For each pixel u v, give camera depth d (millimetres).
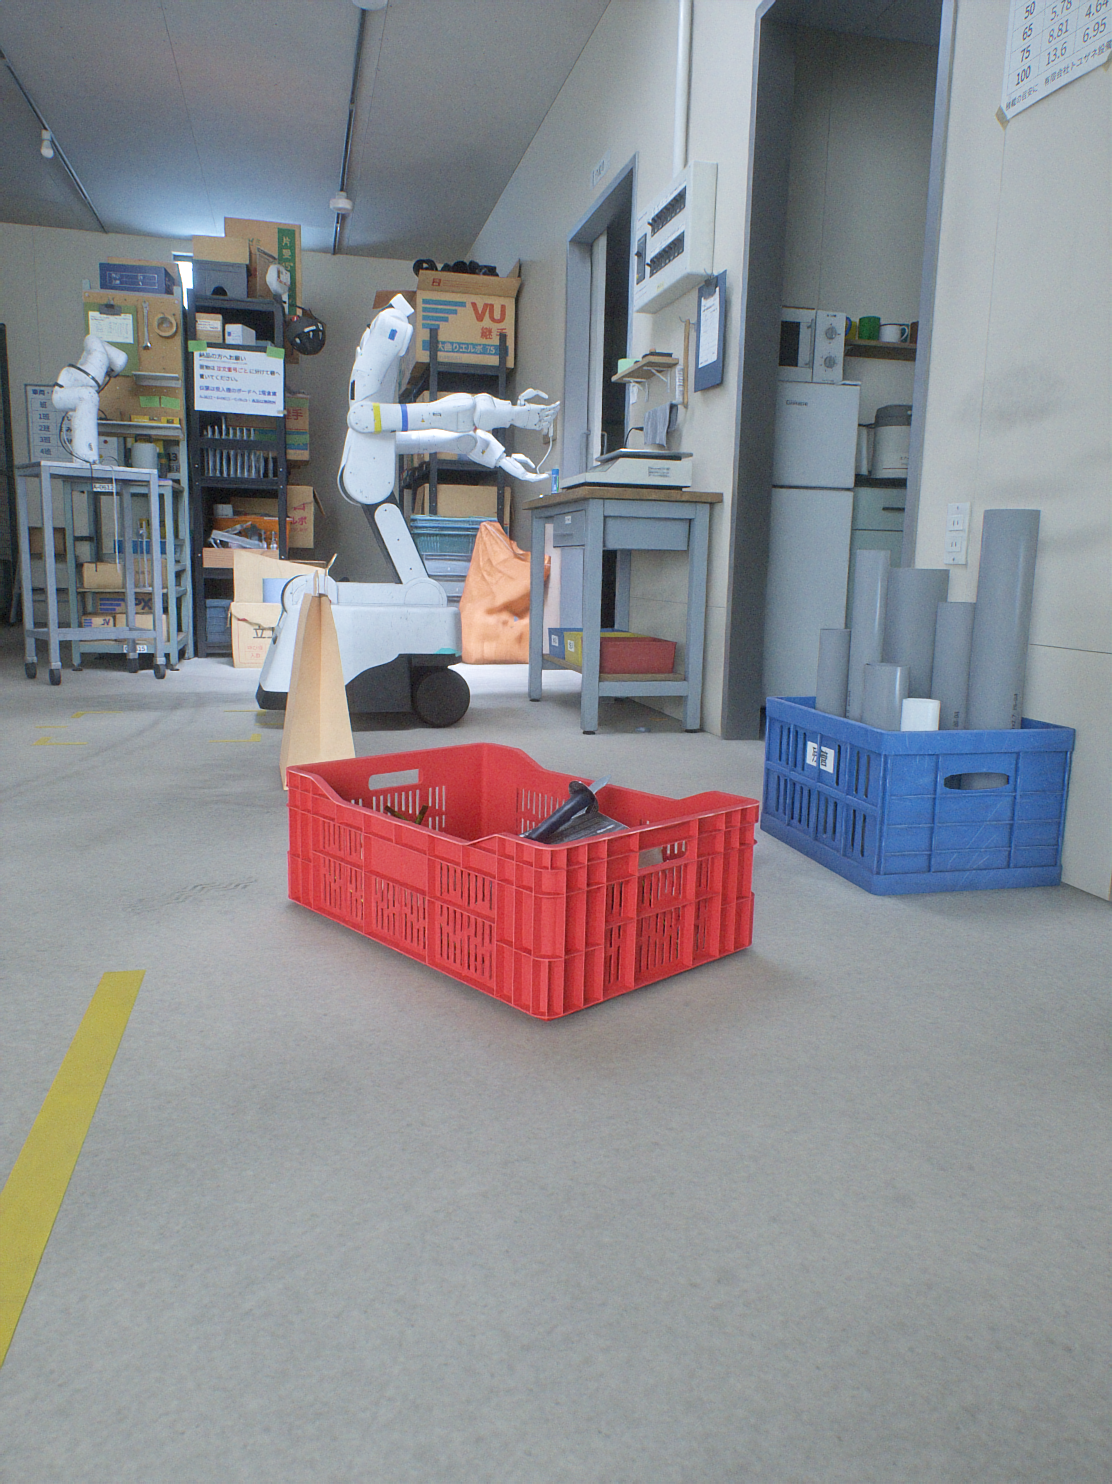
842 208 4096
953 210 2122
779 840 2083
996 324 1997
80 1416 657
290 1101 1040
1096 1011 1302
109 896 1648
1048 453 1865
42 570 7897
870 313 4190
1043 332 1873
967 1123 1030
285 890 1697
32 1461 625
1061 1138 1007
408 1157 948
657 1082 1096
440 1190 899
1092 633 1768
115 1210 863
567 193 5063
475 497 6208
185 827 2074
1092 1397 692
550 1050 1162
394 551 3436
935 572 2018
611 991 1290
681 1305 767
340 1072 1101
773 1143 985
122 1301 758
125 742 2989
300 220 7264
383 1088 1070
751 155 3025
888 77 4058
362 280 8112
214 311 5520
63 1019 1211
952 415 2134
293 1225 848
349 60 4920
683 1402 679
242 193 6755
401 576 3456
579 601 5313
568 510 3469
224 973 1355
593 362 5081
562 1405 674
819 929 1573
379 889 1456
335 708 2453
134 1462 625
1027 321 1914
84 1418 656
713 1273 803
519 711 3800
